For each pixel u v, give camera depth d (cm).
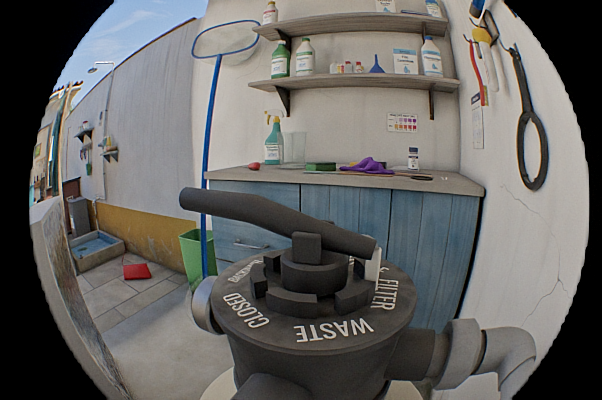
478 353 17.9
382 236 86.7
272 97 142.9
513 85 39.2
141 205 202.1
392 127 124.8
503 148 53.9
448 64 107.0
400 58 103.3
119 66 192.6
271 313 20.1
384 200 84.3
